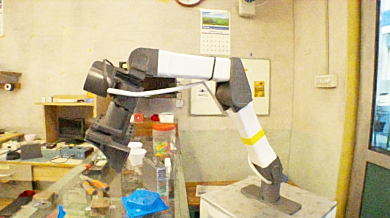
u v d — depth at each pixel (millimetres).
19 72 1704
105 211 525
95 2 1712
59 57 1725
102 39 1743
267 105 1881
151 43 1778
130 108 449
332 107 1381
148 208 513
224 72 503
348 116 1275
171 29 1781
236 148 1904
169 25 1777
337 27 1305
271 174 578
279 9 1837
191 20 1787
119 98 435
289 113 1919
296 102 1855
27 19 1674
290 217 526
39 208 548
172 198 1138
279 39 1858
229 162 1910
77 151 1289
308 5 1613
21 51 1692
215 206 612
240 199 639
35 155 1258
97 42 1741
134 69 422
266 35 1846
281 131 1926
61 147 1544
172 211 1179
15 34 1675
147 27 1764
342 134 1281
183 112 1843
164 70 452
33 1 1666
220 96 552
